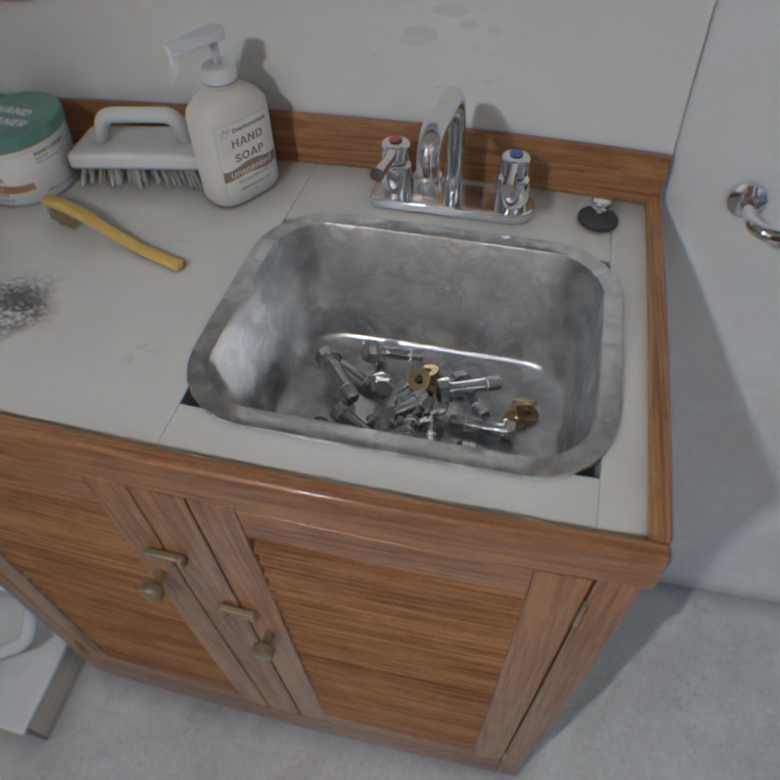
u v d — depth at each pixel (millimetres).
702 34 564
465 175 726
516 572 518
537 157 690
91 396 541
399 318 746
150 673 1128
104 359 568
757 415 918
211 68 610
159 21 667
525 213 673
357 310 751
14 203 715
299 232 676
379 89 678
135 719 1174
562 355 708
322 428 513
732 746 1130
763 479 1020
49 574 835
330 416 687
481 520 451
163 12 658
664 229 733
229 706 1180
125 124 767
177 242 669
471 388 682
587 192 707
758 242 715
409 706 905
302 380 738
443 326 740
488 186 724
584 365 632
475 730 932
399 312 740
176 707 1190
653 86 611
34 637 1170
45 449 509
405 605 625
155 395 541
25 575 864
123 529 638
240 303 606
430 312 730
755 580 1255
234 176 676
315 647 783
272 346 686
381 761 1132
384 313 745
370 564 586
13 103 707
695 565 1259
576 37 594
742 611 1291
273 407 706
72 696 1198
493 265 669
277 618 729
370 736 1101
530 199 688
